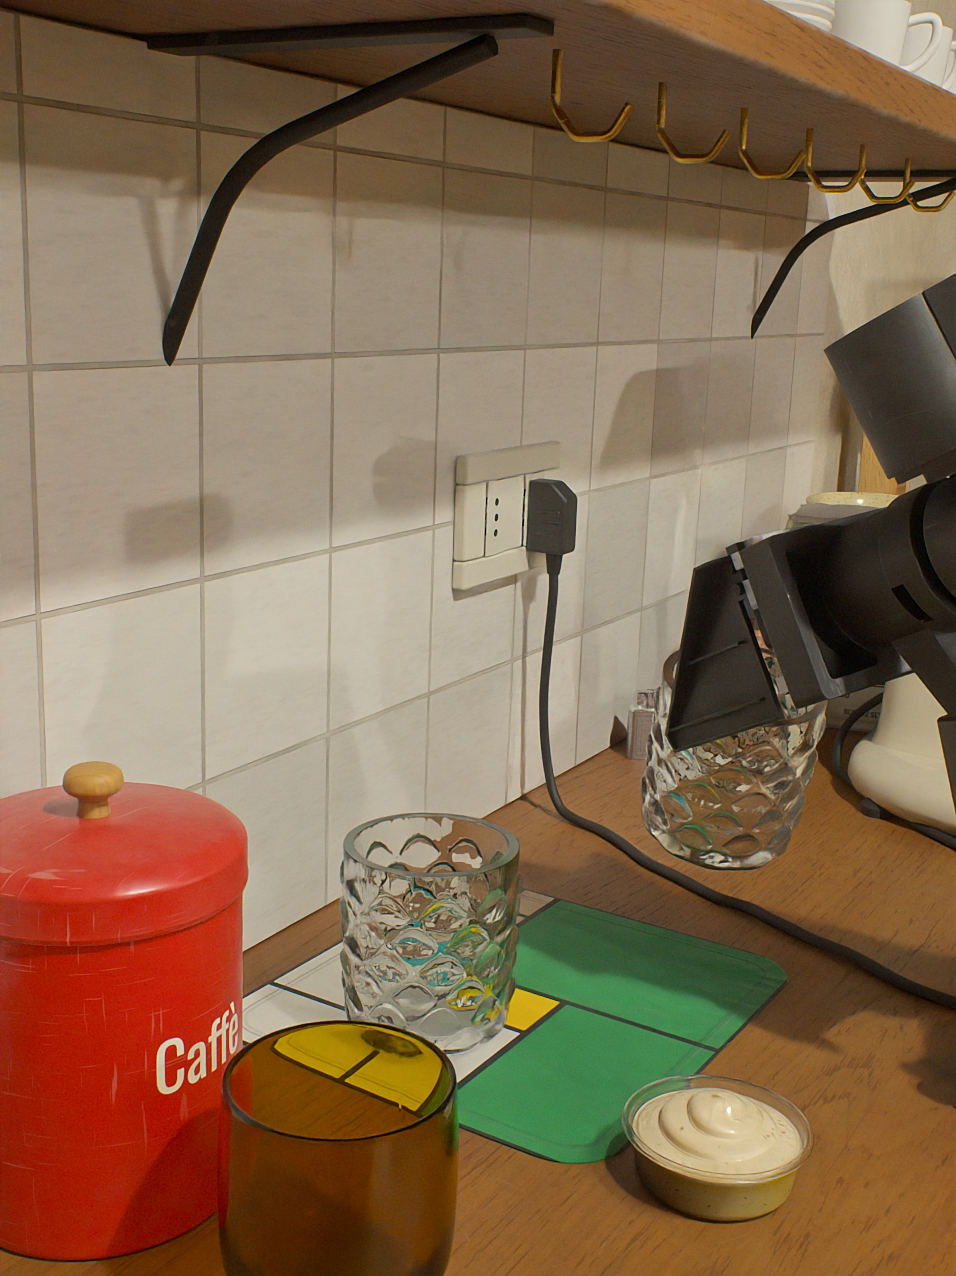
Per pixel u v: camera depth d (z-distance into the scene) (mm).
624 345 1043
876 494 1364
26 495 596
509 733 982
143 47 614
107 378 624
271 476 727
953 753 604
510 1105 633
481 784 959
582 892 858
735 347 1222
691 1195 557
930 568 591
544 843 930
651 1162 566
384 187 772
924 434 561
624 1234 552
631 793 1027
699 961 774
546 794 1019
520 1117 625
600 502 1048
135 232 625
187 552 683
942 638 612
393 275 790
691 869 898
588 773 1066
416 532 847
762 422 1302
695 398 1166
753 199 1207
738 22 613
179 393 663
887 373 562
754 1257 542
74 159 591
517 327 911
